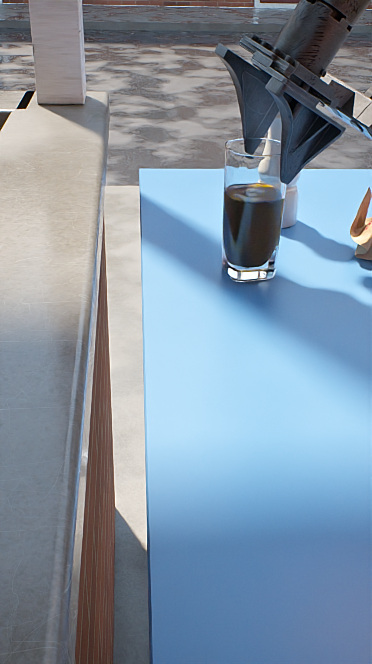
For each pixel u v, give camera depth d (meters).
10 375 0.411
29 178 0.726
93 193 0.691
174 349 0.642
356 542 0.445
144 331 0.670
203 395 0.580
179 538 0.444
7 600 0.275
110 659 1.105
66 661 0.265
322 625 0.391
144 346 0.646
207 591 0.410
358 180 1.088
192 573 0.421
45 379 0.408
